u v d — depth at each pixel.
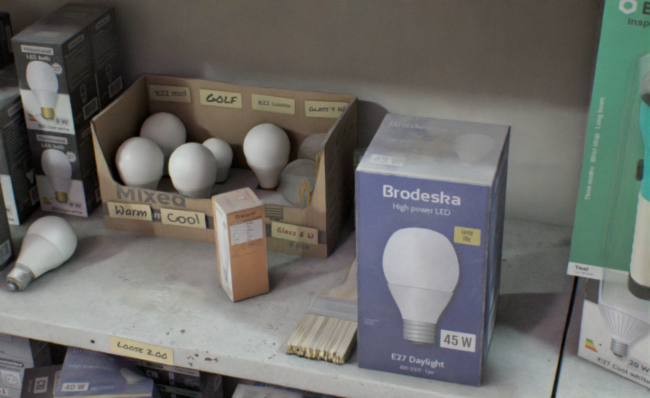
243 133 1.412
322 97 1.354
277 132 1.353
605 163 0.899
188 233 1.331
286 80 1.392
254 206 1.171
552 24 1.250
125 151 1.321
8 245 1.287
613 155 0.892
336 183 1.296
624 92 0.855
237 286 1.208
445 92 1.333
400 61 1.331
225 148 1.385
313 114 1.367
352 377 1.099
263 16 1.358
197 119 1.422
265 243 1.198
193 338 1.161
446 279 1.028
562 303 1.204
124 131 1.371
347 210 1.367
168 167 1.414
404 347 1.082
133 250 1.318
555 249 1.302
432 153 1.019
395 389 1.088
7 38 1.407
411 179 0.984
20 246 1.331
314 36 1.350
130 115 1.382
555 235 1.330
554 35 1.256
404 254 1.027
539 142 1.328
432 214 0.997
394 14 1.303
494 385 1.083
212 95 1.395
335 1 1.318
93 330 1.178
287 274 1.266
